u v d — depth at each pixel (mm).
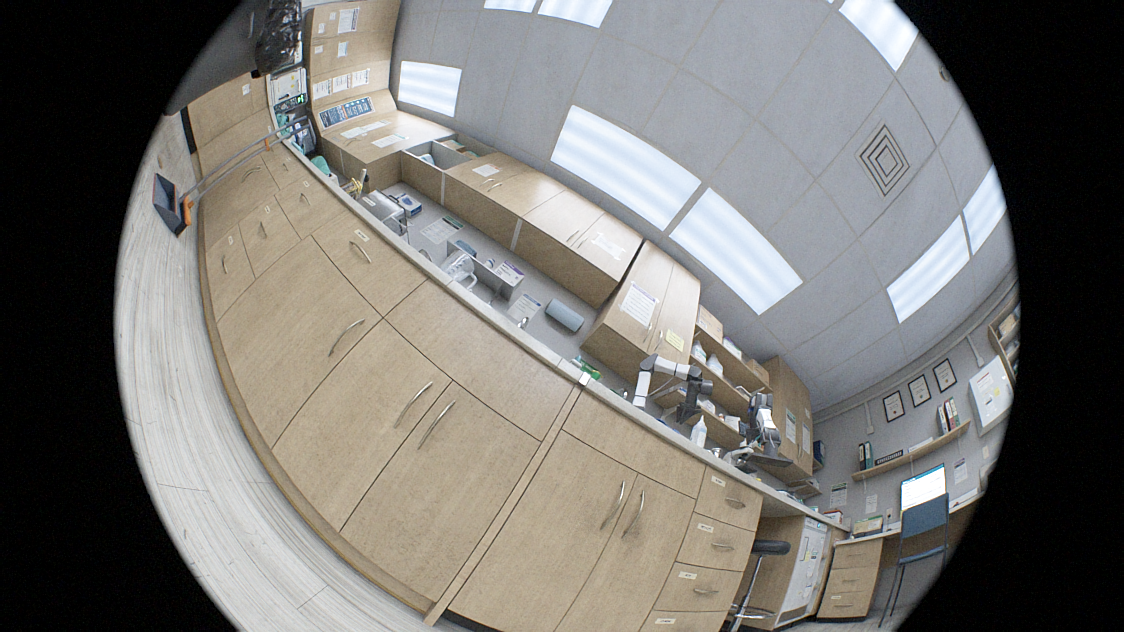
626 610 413
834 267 1268
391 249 780
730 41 715
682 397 1403
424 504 454
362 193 1593
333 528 325
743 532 651
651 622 390
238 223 477
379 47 1199
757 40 609
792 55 545
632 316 1442
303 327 517
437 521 443
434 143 1785
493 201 1566
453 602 322
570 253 1581
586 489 618
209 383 209
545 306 1674
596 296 1725
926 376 687
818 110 702
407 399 576
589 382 776
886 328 1113
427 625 246
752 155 1198
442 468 523
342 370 528
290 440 358
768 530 943
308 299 561
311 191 743
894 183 555
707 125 1230
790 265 1510
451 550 412
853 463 1228
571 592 427
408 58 1498
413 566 347
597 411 760
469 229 1791
